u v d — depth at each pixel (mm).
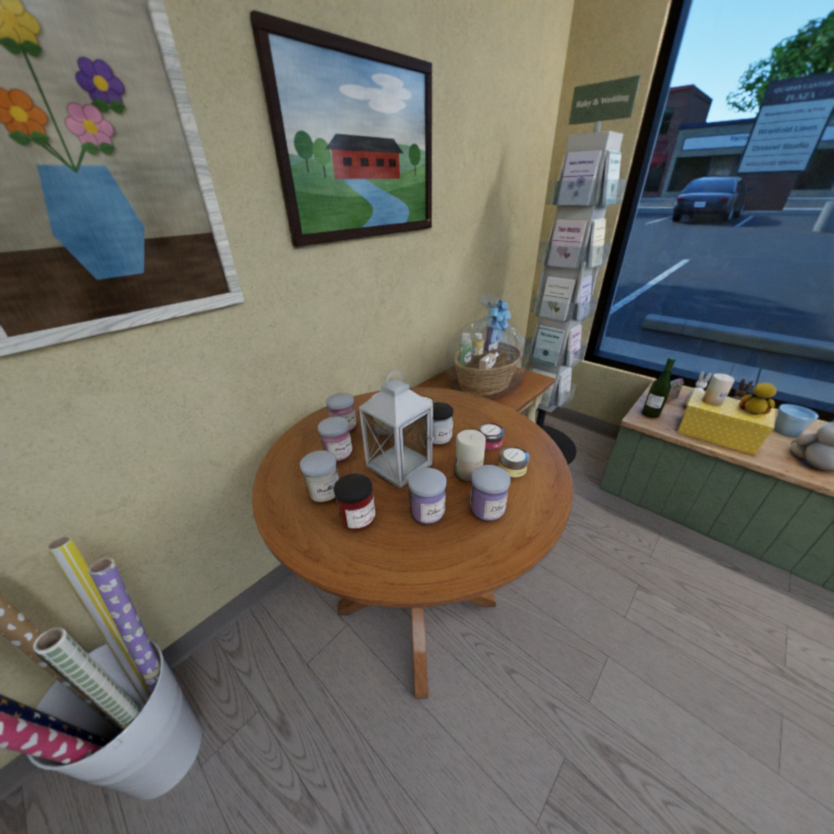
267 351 1132
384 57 1060
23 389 761
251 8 818
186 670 1263
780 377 2995
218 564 1273
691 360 3318
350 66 1008
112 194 749
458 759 1050
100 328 801
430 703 1165
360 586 702
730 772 1013
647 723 1109
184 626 1259
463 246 1657
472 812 960
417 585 701
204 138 837
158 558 1105
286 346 1174
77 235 732
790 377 2990
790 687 1178
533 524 819
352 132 1077
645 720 1115
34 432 797
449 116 1338
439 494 802
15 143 637
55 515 877
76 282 755
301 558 759
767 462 1430
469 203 1585
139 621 842
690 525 1712
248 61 847
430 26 1157
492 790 994
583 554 1617
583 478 2032
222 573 1299
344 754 1065
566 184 1514
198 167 830
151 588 1121
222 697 1193
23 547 853
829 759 1030
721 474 1536
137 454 963
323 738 1097
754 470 1435
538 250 2179
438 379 1736
